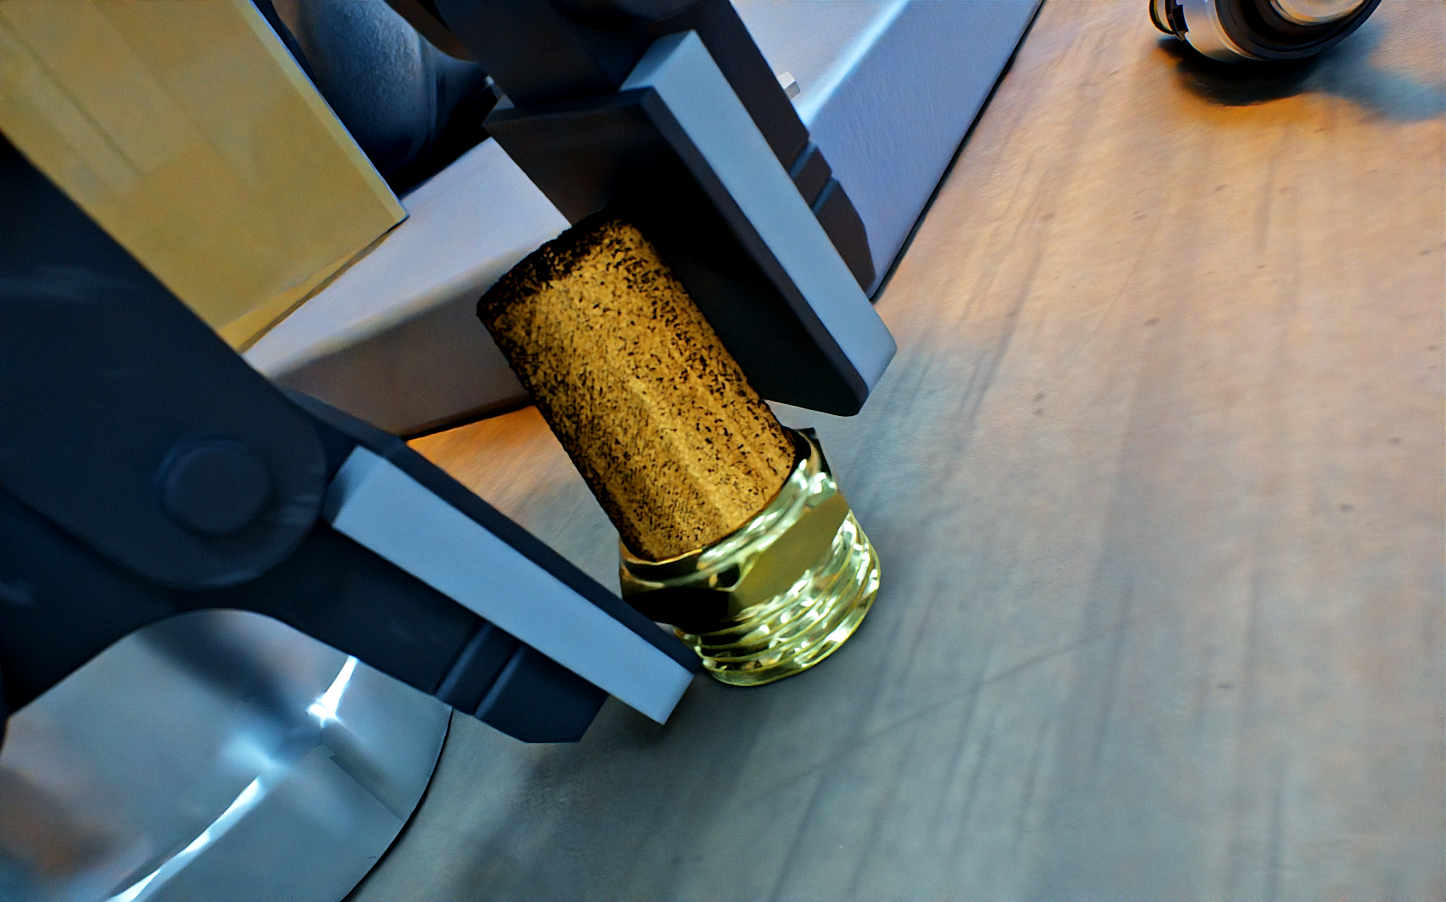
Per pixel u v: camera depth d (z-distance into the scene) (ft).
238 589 0.181
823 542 0.254
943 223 0.476
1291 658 0.195
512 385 0.605
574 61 0.204
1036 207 0.430
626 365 0.227
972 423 0.324
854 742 0.242
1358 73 0.365
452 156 1.661
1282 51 0.377
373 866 0.314
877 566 0.285
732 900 0.224
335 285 0.967
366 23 1.400
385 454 0.179
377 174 1.111
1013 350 0.346
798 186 0.247
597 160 0.228
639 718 0.298
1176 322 0.305
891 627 0.267
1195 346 0.291
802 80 0.446
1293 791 0.174
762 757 0.255
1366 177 0.310
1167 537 0.238
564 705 0.243
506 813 0.297
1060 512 0.266
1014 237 0.419
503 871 0.277
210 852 0.283
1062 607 0.239
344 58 1.445
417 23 0.230
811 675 0.270
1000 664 0.235
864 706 0.249
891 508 0.311
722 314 0.268
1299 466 0.232
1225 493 0.239
